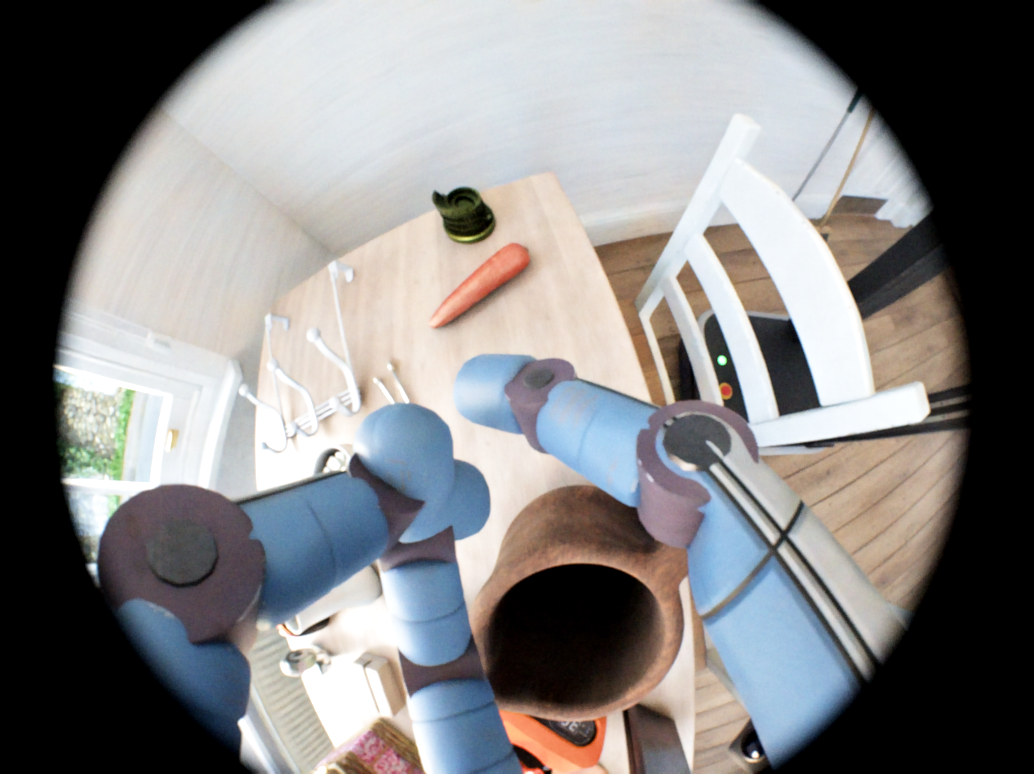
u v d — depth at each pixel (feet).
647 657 0.306
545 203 1.187
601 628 0.508
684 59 1.171
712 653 1.246
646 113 1.802
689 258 1.213
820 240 0.481
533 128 1.977
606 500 0.604
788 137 1.667
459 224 1.122
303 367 1.339
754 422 0.971
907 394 0.279
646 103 1.691
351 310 1.326
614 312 0.991
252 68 0.681
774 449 1.992
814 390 1.957
